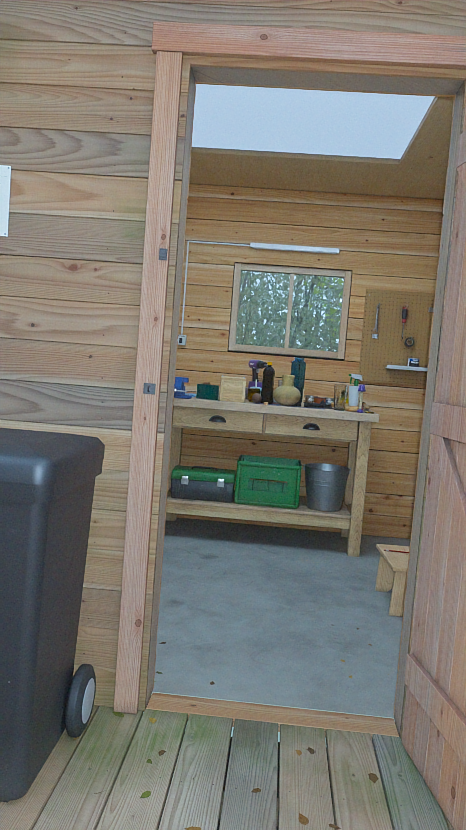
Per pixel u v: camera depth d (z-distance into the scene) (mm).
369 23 1932
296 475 4137
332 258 4531
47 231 2038
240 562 3786
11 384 2080
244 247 4564
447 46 1889
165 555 3808
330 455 4627
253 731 2056
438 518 1877
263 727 2083
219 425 4090
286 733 2061
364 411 4146
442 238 2067
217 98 3115
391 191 4354
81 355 2059
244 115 3303
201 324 4620
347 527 4095
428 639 1888
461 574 1715
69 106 2005
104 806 1687
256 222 4554
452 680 1723
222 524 4637
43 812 1625
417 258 4493
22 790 1632
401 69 1936
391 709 2257
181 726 2053
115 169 2007
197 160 4008
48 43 1998
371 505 4634
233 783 1795
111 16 1978
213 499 4191
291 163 3922
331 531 4664
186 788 1759
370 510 4636
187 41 1935
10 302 2061
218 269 4585
